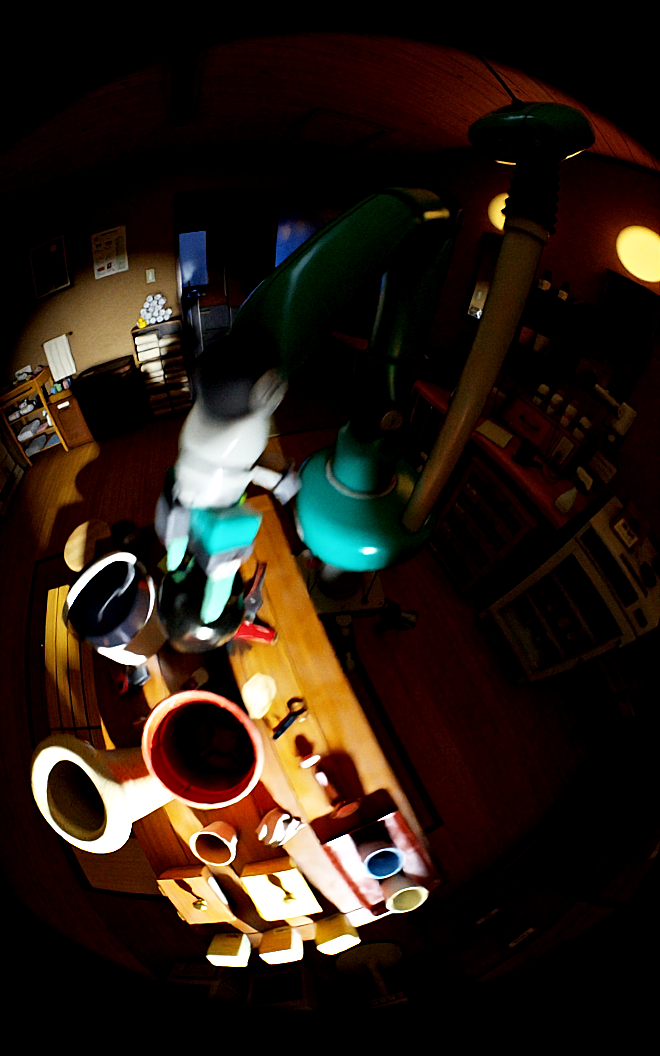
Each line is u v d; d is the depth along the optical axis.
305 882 0.195
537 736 0.867
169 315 1.691
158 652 0.451
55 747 0.139
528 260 0.161
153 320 1.612
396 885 0.167
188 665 0.447
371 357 0.431
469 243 0.949
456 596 1.390
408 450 2.186
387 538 0.551
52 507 1.473
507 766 0.791
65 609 0.282
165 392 2.077
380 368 0.424
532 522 0.873
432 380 1.371
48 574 1.162
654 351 0.406
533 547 1.340
